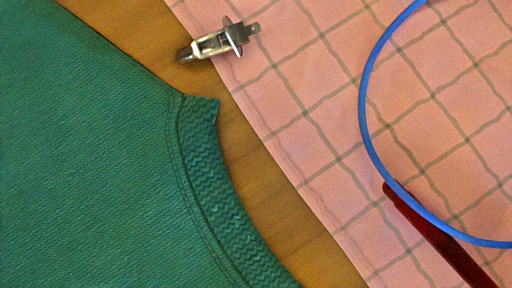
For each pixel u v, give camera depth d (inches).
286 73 15.18
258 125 15.02
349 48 15.23
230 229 14.65
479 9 15.29
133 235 14.54
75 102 15.06
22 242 14.63
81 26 15.36
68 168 14.85
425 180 14.75
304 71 15.17
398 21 15.02
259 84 15.16
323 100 15.07
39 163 14.88
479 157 14.79
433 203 14.68
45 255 14.58
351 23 15.31
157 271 14.43
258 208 14.79
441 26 15.25
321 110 15.04
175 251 14.56
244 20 15.38
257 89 15.14
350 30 15.29
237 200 14.70
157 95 15.03
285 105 15.07
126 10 15.53
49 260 14.56
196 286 14.49
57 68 15.18
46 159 14.89
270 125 15.02
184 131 14.86
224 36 14.85
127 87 15.04
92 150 14.89
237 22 14.71
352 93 15.07
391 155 14.85
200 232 14.65
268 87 15.14
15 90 15.14
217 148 14.86
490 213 14.61
